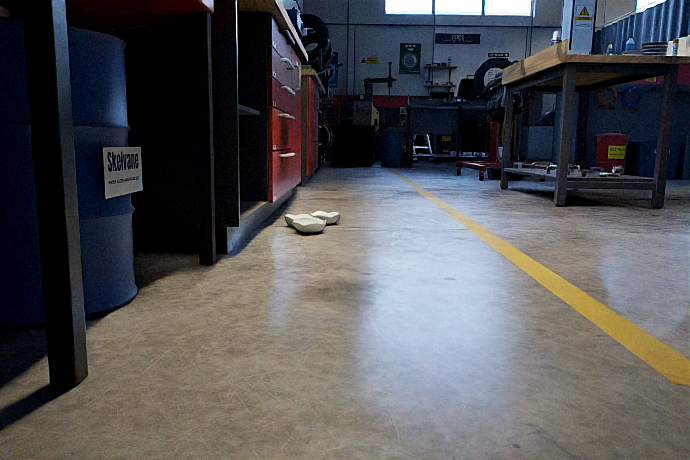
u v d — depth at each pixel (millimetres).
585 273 1591
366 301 1277
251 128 2294
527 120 11450
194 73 1540
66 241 782
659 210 3189
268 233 2186
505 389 831
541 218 2761
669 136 3216
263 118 2287
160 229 1763
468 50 11241
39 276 1061
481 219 2689
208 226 1607
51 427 701
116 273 1183
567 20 6327
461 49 11239
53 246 783
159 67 1673
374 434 697
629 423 735
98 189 1119
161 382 836
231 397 791
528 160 8066
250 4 2099
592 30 6221
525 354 971
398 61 11291
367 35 11216
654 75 3361
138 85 1682
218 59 1667
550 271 1608
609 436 701
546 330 1098
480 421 734
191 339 1017
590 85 4259
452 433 702
